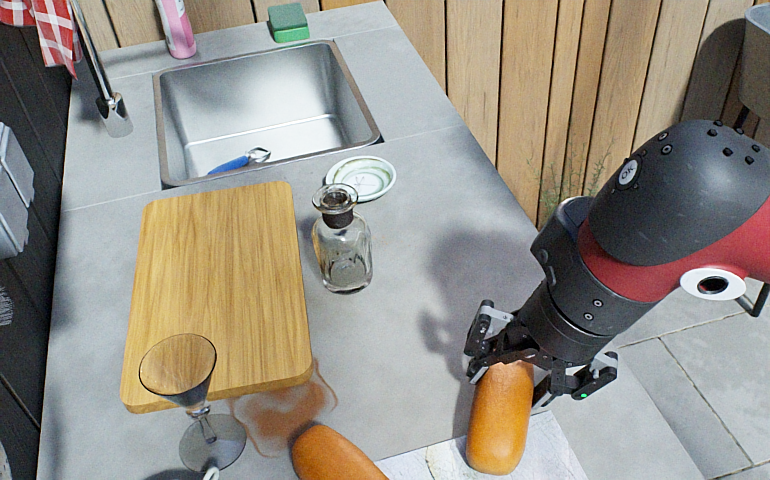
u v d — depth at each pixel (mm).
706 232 452
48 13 861
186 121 1341
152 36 1403
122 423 730
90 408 746
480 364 674
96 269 902
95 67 1046
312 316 822
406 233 917
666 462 663
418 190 980
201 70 1284
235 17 1424
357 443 697
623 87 1828
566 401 718
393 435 701
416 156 1038
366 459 642
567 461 666
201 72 1286
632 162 484
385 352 777
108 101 1086
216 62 1282
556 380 654
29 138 952
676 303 1978
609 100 1843
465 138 1064
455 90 1689
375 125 1101
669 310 1961
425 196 969
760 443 1652
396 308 823
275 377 742
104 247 931
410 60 1246
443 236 909
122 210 986
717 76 1896
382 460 678
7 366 698
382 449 691
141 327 804
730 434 1677
